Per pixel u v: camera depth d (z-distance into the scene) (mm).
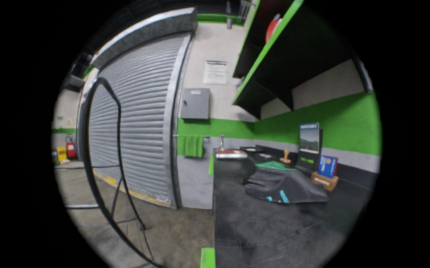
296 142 382
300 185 120
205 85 899
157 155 864
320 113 221
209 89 833
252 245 54
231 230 80
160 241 393
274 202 127
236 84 918
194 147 857
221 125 939
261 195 140
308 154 259
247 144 970
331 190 89
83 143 68
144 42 690
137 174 858
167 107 817
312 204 86
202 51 855
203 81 889
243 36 858
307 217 65
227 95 922
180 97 891
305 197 97
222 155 448
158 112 835
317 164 208
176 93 869
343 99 96
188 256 321
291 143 422
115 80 718
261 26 204
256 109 808
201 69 879
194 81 887
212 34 829
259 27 215
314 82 213
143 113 820
